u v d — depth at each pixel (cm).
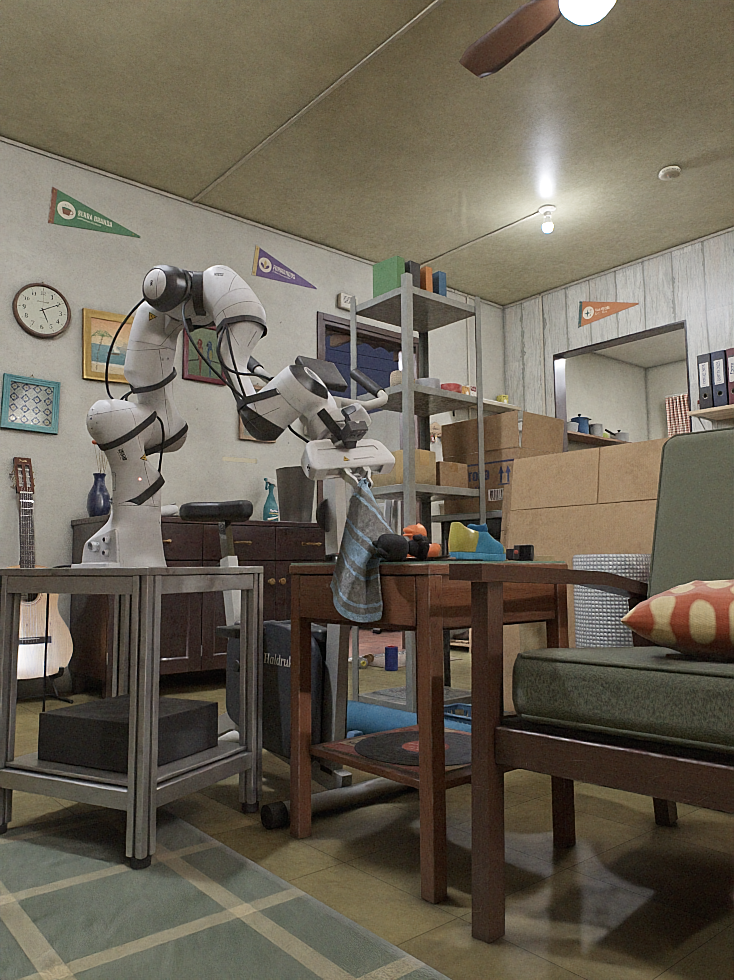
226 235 423.1
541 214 428.8
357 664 272.9
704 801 94.9
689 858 144.6
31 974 104.3
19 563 326.8
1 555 332.4
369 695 271.5
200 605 341.0
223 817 170.1
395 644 541.1
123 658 193.3
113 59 295.5
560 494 254.2
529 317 560.5
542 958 108.2
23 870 140.2
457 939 113.9
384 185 394.9
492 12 271.8
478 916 114.0
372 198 408.8
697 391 457.1
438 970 105.2
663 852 147.6
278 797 184.6
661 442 229.3
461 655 472.3
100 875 137.7
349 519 147.9
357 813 172.2
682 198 411.2
